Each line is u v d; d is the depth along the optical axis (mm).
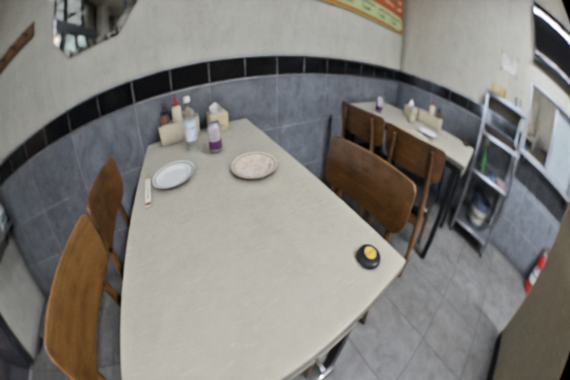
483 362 541
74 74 603
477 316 803
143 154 1037
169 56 927
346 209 594
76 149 746
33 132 479
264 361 286
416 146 993
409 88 2031
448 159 985
